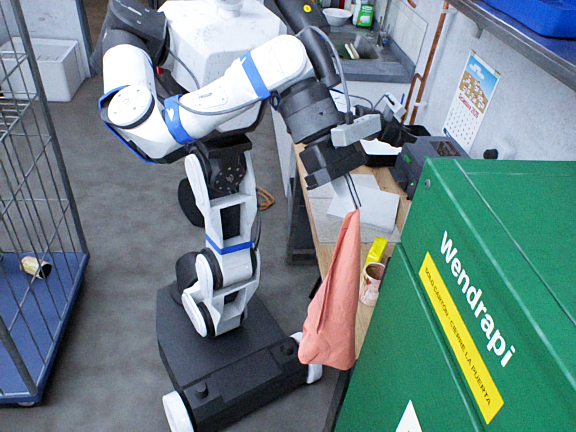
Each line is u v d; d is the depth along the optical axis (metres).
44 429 1.602
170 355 1.681
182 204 2.625
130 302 2.068
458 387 0.528
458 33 1.741
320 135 0.701
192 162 1.211
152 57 0.904
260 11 1.010
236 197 1.318
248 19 0.966
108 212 2.551
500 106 1.470
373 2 2.738
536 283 0.446
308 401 1.766
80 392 1.717
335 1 3.128
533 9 0.918
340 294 0.822
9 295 1.837
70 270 1.969
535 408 0.404
